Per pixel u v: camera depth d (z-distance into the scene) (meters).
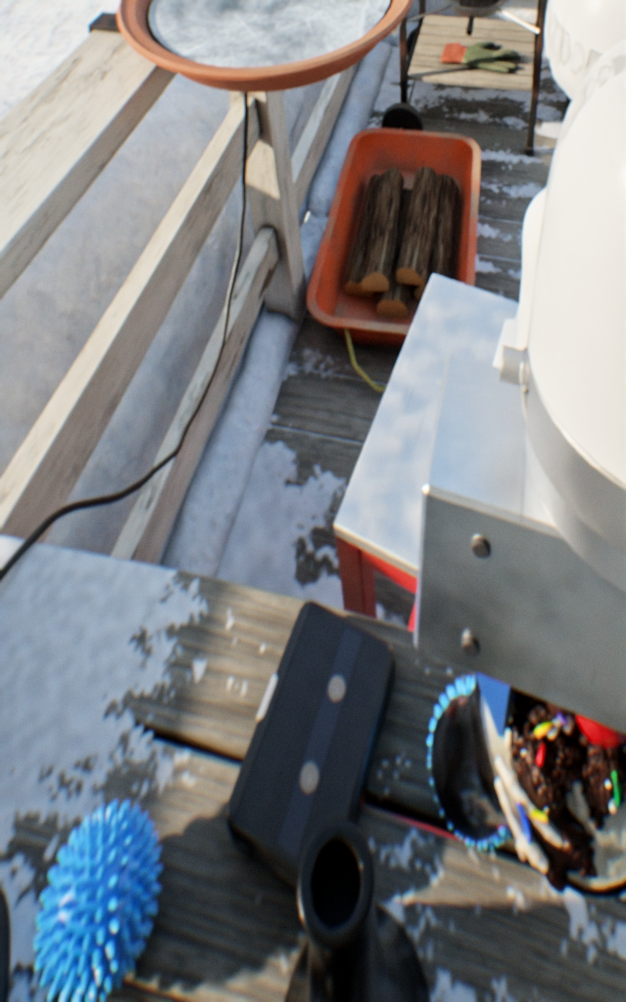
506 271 1.887
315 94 2.228
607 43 0.221
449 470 0.214
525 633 0.223
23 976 0.453
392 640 0.557
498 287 1.847
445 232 1.908
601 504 0.178
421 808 0.492
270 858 0.454
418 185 1.983
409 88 2.572
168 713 0.533
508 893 0.464
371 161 2.192
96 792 0.507
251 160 1.499
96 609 0.584
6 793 0.511
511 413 0.231
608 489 0.175
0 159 0.785
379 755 0.510
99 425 0.958
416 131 2.172
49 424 0.883
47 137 0.813
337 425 1.570
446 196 2.016
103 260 1.349
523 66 2.230
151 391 1.365
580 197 0.157
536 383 0.194
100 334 0.978
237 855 0.480
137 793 0.504
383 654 0.521
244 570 1.365
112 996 0.445
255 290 1.497
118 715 0.535
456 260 1.905
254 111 1.403
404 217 1.967
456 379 0.241
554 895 0.463
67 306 1.261
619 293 0.151
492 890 0.465
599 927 0.455
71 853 0.439
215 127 1.733
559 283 0.170
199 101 1.736
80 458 0.924
